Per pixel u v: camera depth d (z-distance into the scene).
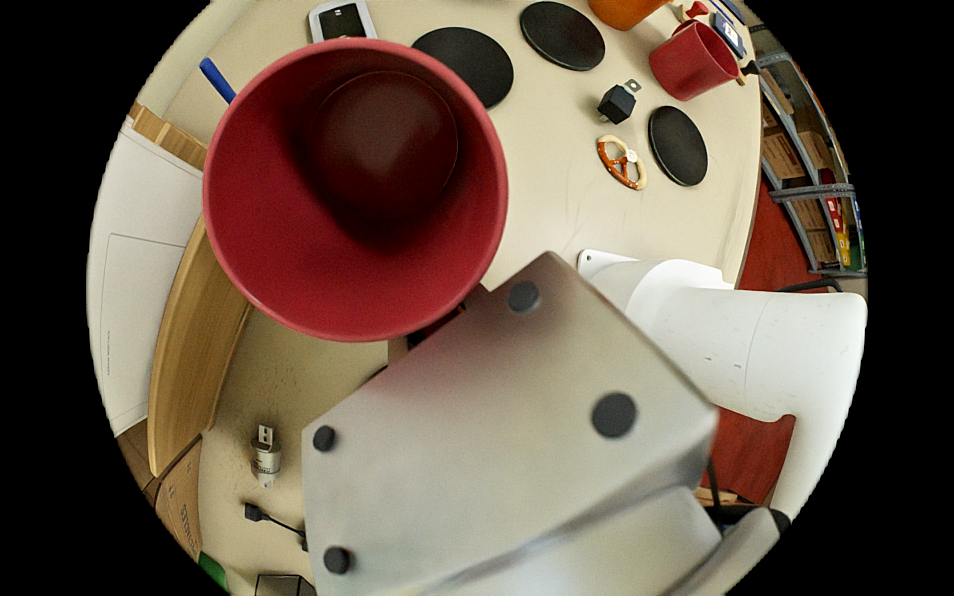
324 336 0.094
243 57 0.220
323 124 0.142
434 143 0.157
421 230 0.150
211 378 0.204
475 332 0.063
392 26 0.255
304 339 0.254
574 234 0.304
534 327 0.056
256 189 0.097
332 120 0.142
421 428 0.054
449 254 0.114
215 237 0.073
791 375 0.110
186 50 0.168
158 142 0.110
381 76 0.136
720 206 0.355
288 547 0.249
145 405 0.127
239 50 0.217
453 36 0.261
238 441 0.239
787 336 0.119
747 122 0.378
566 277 0.060
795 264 1.673
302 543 0.253
